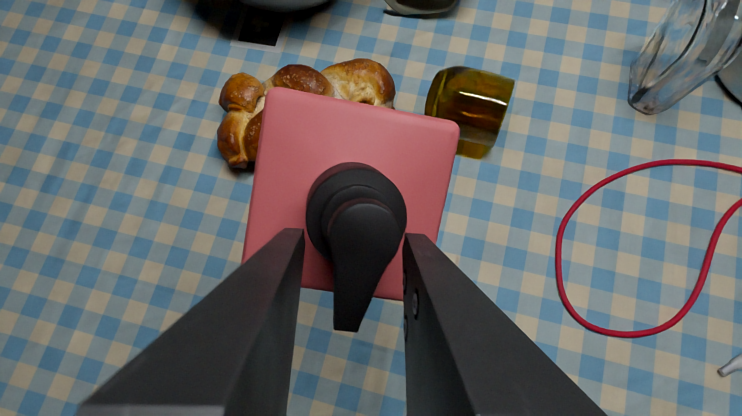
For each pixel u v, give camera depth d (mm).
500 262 523
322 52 618
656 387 477
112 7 662
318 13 637
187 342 80
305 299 526
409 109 586
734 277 503
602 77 581
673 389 476
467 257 527
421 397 109
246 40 631
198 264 546
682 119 558
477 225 537
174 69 626
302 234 153
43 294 547
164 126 602
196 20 646
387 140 183
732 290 499
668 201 531
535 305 508
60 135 607
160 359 74
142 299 538
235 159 541
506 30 610
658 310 498
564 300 502
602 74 582
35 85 632
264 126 180
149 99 615
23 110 622
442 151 188
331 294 525
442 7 601
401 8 610
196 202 568
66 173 591
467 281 115
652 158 547
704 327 491
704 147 547
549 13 613
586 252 521
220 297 98
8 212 581
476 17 618
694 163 537
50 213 577
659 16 600
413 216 189
